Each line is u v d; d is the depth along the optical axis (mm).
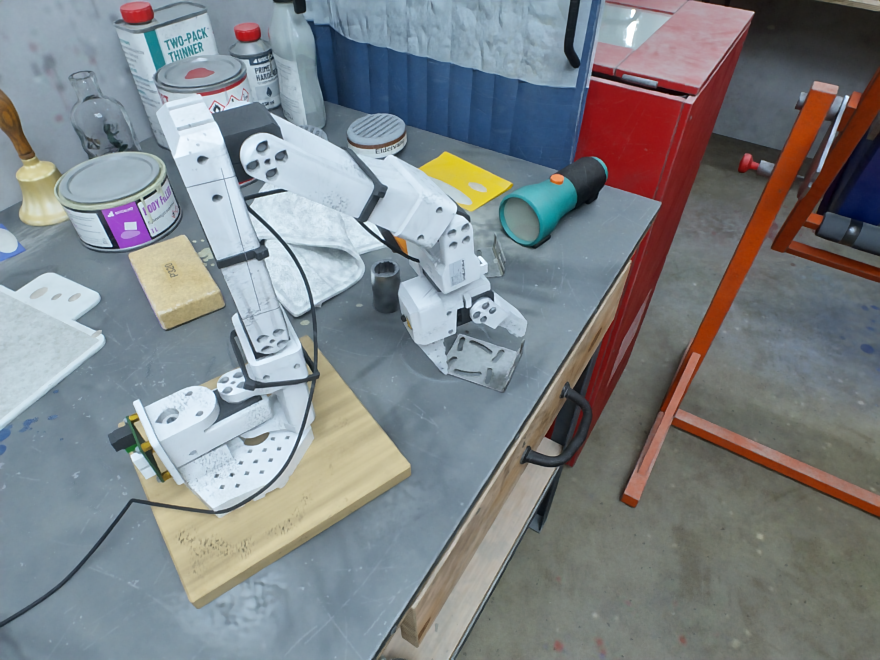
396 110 889
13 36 633
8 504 419
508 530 1014
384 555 395
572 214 689
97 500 422
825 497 1404
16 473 437
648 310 1879
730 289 1191
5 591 375
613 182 886
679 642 1172
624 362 1553
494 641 1175
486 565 970
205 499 390
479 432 468
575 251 638
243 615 366
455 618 910
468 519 472
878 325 1835
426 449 456
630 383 1661
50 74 682
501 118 799
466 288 420
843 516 1368
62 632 357
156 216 633
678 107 764
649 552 1308
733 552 1307
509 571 1277
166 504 391
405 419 476
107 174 635
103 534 384
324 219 582
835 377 1679
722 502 1396
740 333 1806
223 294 585
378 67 858
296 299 560
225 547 381
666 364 1713
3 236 646
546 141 791
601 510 1381
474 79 785
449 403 488
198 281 560
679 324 1834
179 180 741
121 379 505
